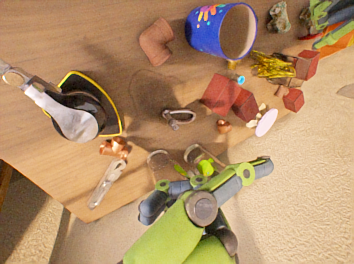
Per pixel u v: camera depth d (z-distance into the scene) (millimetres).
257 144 589
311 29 422
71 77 238
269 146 572
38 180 302
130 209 470
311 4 241
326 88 803
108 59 262
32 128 255
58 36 216
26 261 398
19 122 243
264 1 344
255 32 255
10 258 411
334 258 317
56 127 210
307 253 327
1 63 170
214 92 368
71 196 357
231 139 544
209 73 374
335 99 721
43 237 435
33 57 214
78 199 371
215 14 228
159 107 357
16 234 455
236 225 395
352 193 403
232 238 94
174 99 365
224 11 215
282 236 357
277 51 444
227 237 94
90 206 384
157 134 390
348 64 977
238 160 549
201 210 96
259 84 477
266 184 465
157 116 366
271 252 338
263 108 521
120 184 411
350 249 324
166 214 96
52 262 385
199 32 260
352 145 515
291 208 401
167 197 145
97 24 231
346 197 398
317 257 320
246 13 244
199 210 95
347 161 473
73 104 206
